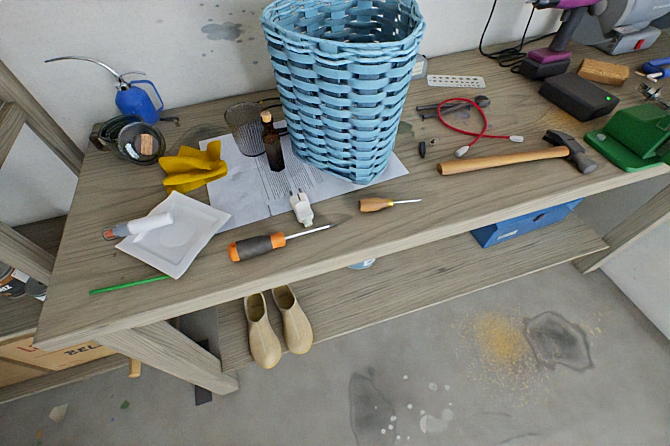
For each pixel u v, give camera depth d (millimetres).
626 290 1358
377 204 588
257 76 871
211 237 583
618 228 1224
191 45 764
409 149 712
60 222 1014
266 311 1148
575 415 1104
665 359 1202
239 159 713
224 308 1176
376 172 651
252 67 848
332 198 631
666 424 1078
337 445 1080
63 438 1125
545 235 1316
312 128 582
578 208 1476
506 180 641
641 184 1199
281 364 1248
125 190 669
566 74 799
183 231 586
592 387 1155
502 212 599
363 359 1247
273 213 611
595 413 1106
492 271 1224
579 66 883
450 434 1086
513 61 937
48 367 1095
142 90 774
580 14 757
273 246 549
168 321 1240
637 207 1233
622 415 1099
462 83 872
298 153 698
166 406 1174
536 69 827
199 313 1392
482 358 1231
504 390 1161
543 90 807
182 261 538
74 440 1120
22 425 1155
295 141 658
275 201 630
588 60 867
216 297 525
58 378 1122
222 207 626
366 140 552
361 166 609
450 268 1239
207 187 662
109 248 578
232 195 645
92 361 1153
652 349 1226
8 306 840
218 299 532
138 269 547
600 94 738
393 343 1280
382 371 1217
